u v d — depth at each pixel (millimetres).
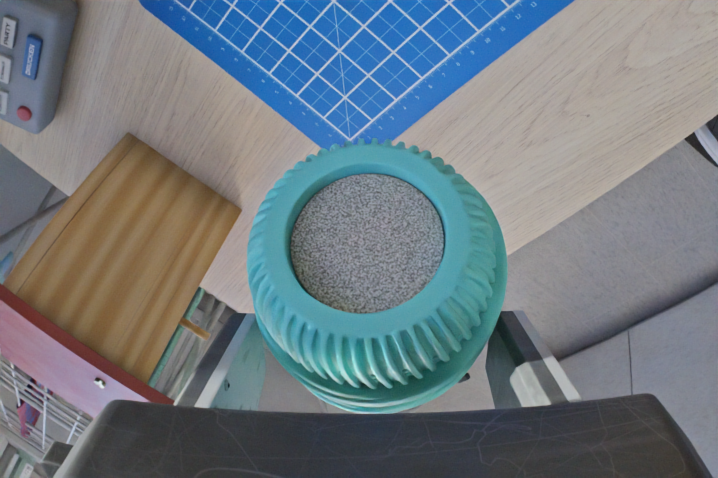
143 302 361
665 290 1388
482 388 2012
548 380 99
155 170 422
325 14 306
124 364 329
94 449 63
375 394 115
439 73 317
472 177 372
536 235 394
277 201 113
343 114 358
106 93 397
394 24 300
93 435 66
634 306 1470
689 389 1131
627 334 1455
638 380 1311
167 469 61
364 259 110
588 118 312
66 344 296
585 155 332
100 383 318
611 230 1292
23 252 1217
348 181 118
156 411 73
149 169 419
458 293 102
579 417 70
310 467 63
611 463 60
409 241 110
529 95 313
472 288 103
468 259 104
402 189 115
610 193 1212
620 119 304
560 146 333
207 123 396
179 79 371
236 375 113
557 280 1477
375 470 63
